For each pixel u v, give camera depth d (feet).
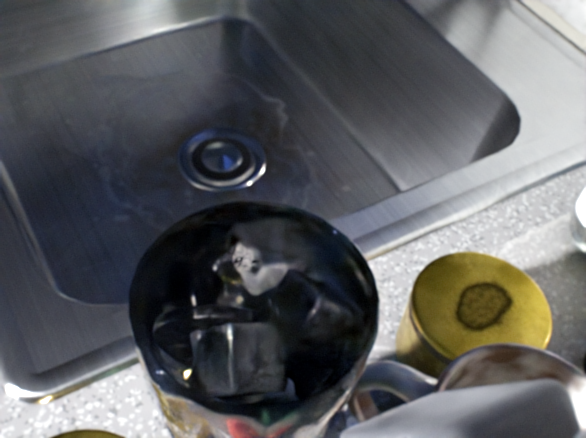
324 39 2.531
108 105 2.557
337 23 2.432
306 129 2.554
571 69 1.961
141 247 2.169
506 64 1.954
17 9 2.482
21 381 1.259
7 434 1.211
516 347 1.029
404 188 2.382
